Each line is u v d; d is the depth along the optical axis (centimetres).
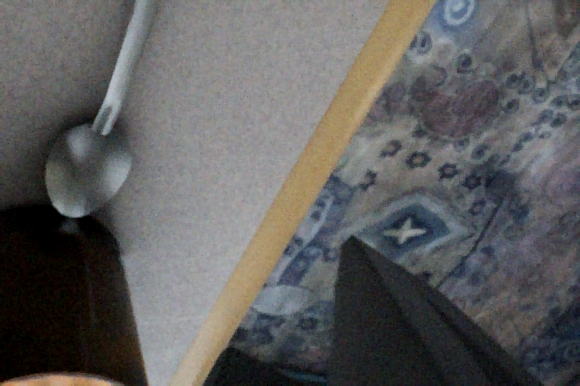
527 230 79.9
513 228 79.3
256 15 30.1
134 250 35.2
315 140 34.2
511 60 67.5
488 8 64.0
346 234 75.4
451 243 78.8
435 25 64.0
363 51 32.2
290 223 36.6
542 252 82.1
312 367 86.6
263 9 30.0
